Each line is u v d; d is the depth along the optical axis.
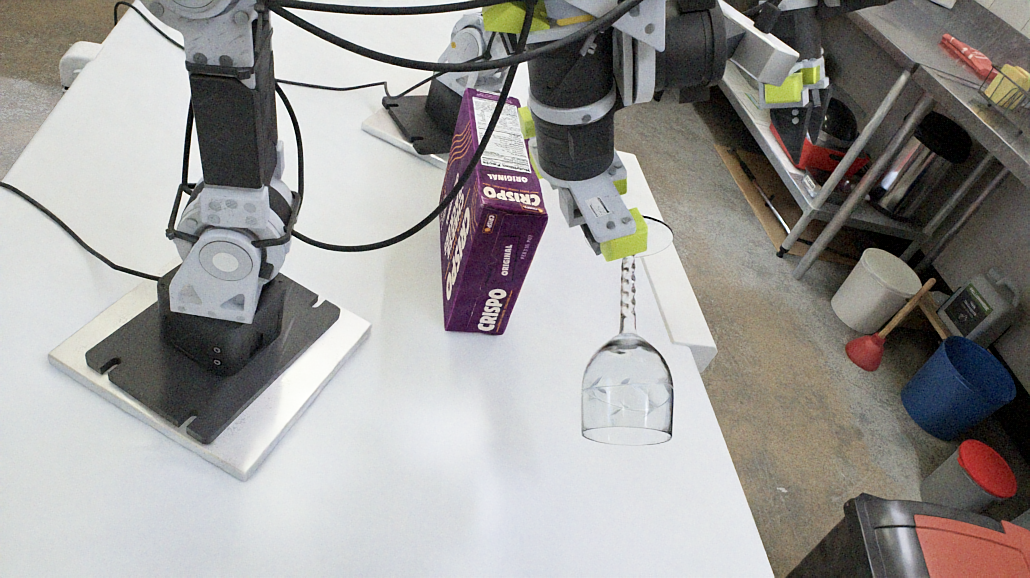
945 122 2.525
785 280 2.630
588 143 0.435
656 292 0.830
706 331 0.803
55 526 0.444
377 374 0.623
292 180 0.786
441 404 0.620
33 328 0.547
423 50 1.130
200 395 0.527
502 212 0.589
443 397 0.627
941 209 2.670
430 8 0.364
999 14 2.582
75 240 0.627
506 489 0.576
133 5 0.972
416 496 0.546
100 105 0.782
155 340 0.551
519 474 0.591
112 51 0.869
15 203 0.636
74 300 0.579
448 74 0.887
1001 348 2.427
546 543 0.550
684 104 3.592
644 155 3.026
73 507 0.457
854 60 3.385
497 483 0.578
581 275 0.818
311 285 0.678
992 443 2.281
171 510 0.478
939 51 2.387
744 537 0.610
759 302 2.467
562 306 0.767
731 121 3.623
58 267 0.599
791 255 2.784
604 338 0.749
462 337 0.688
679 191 2.884
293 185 0.780
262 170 0.444
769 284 2.574
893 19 2.536
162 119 0.797
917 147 2.558
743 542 0.606
